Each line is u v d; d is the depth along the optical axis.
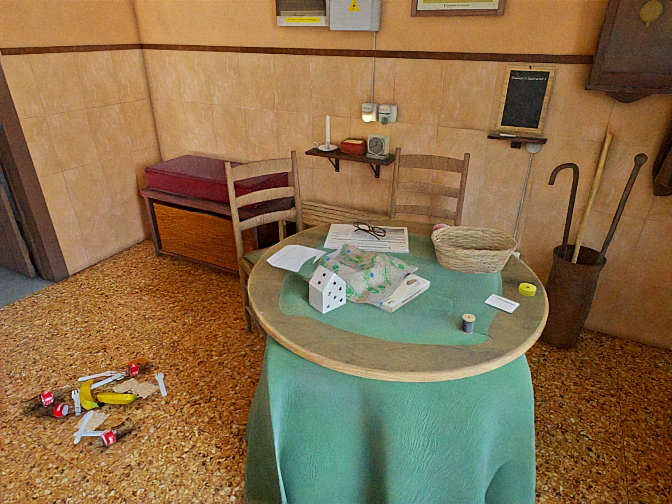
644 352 2.176
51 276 2.738
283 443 1.304
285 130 2.689
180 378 2.004
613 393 1.932
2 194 2.524
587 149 2.000
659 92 1.693
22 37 2.309
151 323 2.373
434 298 1.250
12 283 2.737
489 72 2.053
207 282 2.754
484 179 2.264
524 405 1.128
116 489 1.526
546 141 2.063
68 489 1.526
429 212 2.238
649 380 2.004
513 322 1.154
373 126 2.420
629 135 1.907
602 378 2.014
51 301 2.560
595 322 2.307
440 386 1.087
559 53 1.901
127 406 1.857
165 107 3.056
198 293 2.640
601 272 2.191
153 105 3.100
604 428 1.764
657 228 2.003
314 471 1.247
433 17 2.065
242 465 1.609
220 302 2.555
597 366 2.085
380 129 2.409
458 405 1.085
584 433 1.742
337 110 2.479
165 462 1.620
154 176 2.779
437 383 1.086
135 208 3.165
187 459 1.631
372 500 1.250
